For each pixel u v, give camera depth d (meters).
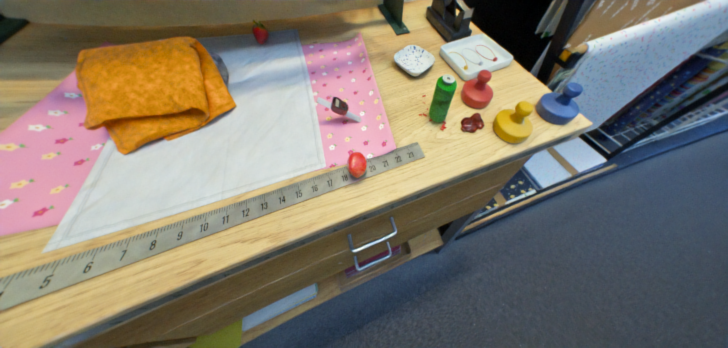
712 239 1.257
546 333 0.983
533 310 1.025
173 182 0.304
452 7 0.559
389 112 0.398
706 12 0.537
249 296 0.405
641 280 1.126
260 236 0.267
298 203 0.292
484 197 0.568
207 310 0.370
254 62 0.467
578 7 0.439
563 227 1.251
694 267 1.176
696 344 1.015
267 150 0.339
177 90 0.331
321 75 0.453
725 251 1.228
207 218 0.275
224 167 0.319
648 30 0.502
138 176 0.307
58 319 0.228
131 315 0.243
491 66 0.457
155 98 0.328
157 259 0.253
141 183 0.302
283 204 0.288
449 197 0.450
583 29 0.487
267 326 0.828
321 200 0.296
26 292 0.238
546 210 1.304
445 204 0.477
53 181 0.302
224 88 0.378
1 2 0.464
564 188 1.213
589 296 1.072
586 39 0.518
